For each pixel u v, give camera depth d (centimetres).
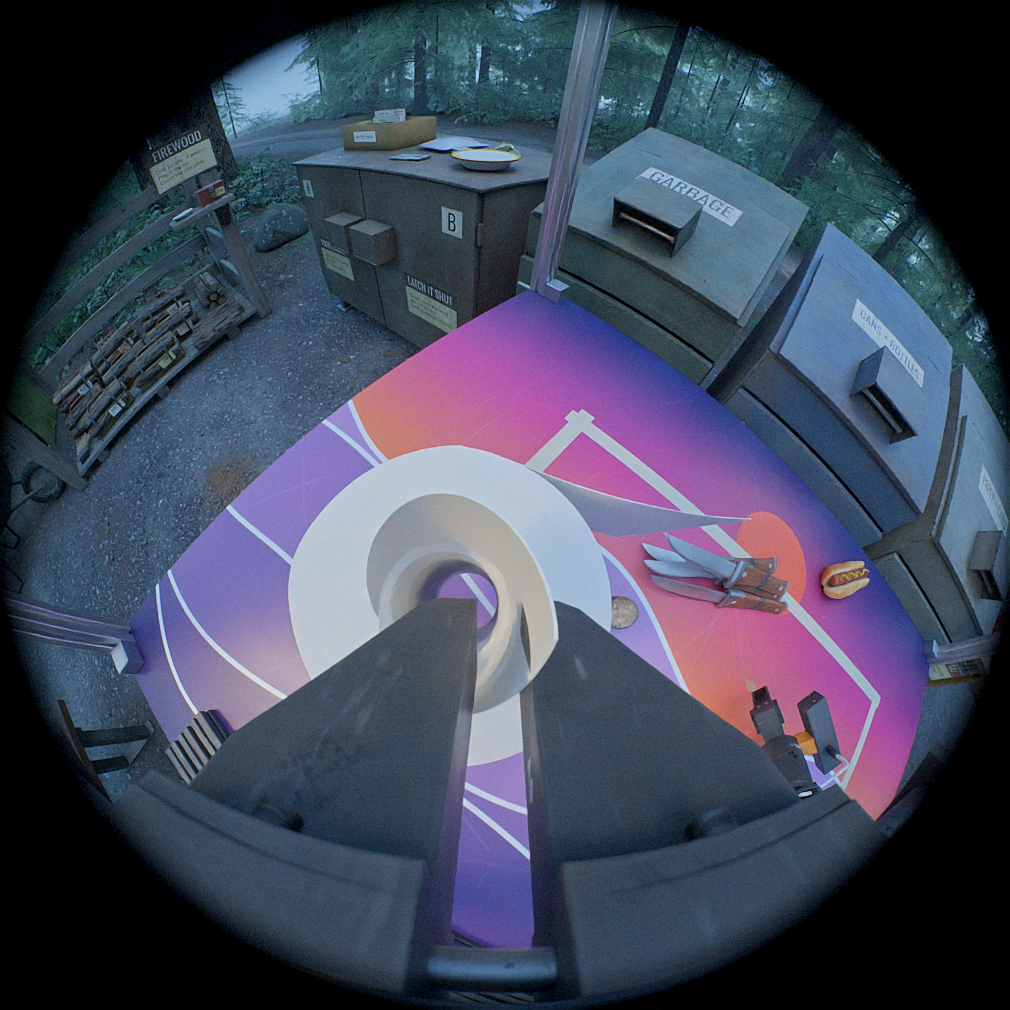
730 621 42.5
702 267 59.8
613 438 53.0
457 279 99.6
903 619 44.3
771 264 56.6
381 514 15.3
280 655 35.2
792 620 43.1
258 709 31.9
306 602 14.0
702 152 64.1
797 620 43.1
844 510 63.9
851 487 60.8
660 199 53.1
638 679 5.6
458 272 96.7
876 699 36.8
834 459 61.0
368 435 49.0
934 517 45.5
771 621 42.8
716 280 59.0
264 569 39.3
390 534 10.7
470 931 21.8
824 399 53.9
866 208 323.9
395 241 101.3
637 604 42.6
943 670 58.1
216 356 157.2
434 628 7.3
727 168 62.2
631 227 63.6
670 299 67.3
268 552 40.3
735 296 58.0
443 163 79.0
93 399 109.5
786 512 51.4
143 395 129.9
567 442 51.7
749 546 47.7
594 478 49.6
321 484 45.1
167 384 143.8
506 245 92.9
